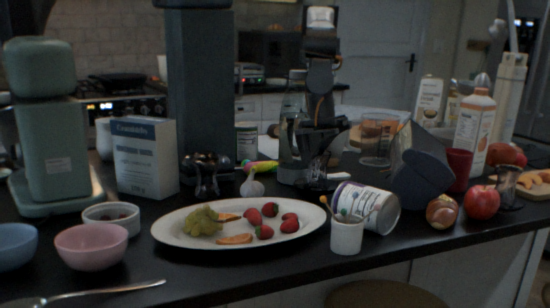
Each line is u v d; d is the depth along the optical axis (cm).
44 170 97.1
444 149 123.2
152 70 311.4
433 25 398.8
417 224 106.4
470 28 403.3
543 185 131.3
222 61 110.7
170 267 84.7
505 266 180.2
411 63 406.1
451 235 101.9
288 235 92.8
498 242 171.0
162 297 76.0
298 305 138.2
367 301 130.8
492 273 178.0
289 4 333.5
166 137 109.1
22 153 98.8
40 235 94.7
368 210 96.7
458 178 125.1
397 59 399.9
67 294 71.8
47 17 198.6
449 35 411.3
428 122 188.7
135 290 77.5
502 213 115.2
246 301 127.4
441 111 447.2
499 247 172.7
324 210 111.3
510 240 174.1
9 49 85.6
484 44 393.6
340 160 145.2
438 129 163.3
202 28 105.1
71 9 272.4
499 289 185.4
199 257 88.4
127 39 295.3
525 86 296.0
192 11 102.4
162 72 297.5
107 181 124.8
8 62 86.5
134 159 111.2
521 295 193.9
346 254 91.2
